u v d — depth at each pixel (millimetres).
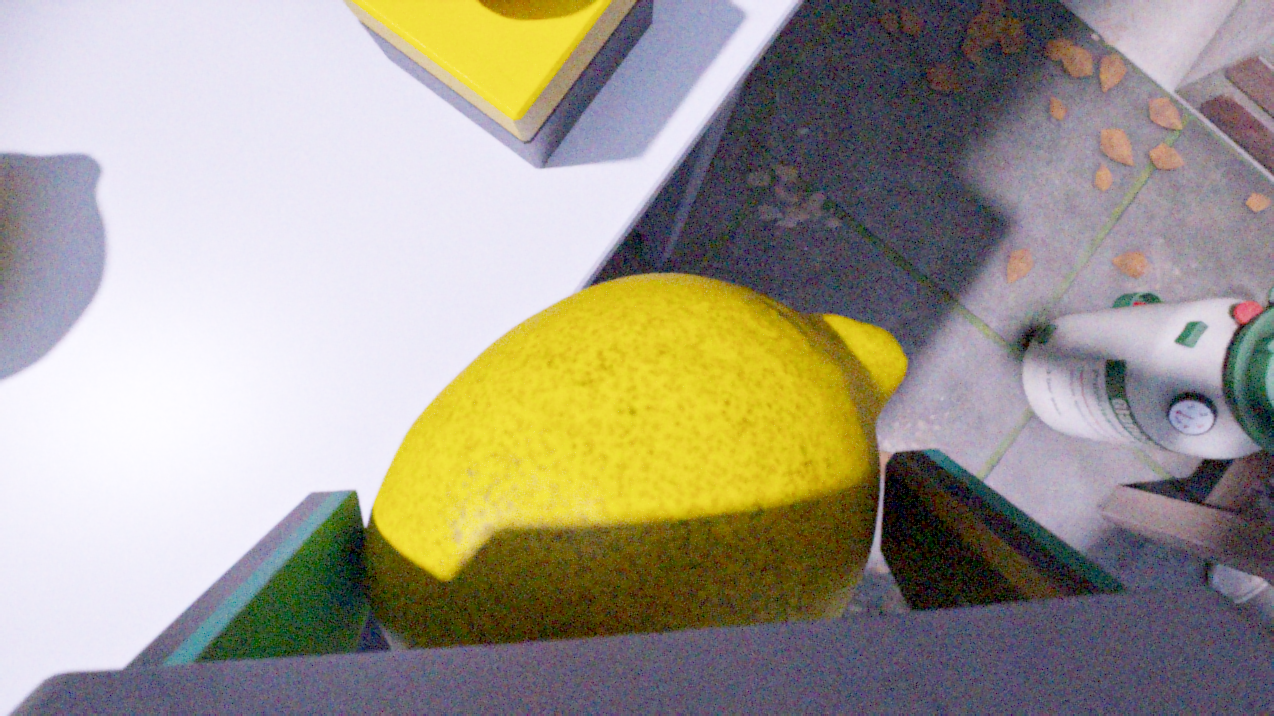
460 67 199
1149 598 54
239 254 250
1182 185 1027
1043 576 77
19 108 247
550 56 199
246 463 249
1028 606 54
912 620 53
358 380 251
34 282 247
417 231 252
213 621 77
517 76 199
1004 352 1018
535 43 199
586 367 99
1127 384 784
